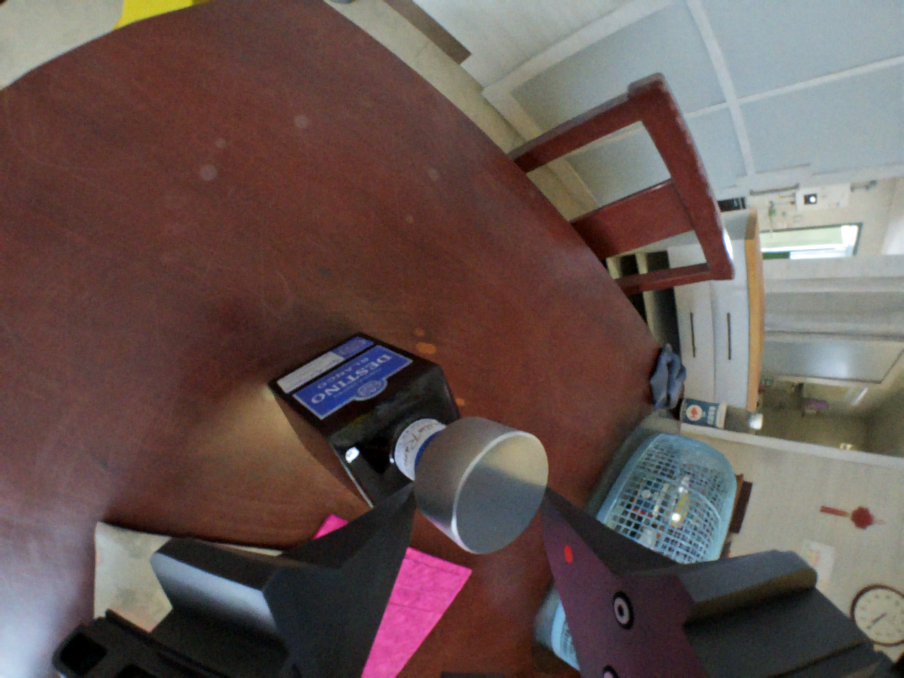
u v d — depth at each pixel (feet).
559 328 1.301
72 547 0.390
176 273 0.555
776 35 1.731
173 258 0.549
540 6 2.772
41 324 0.382
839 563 2.927
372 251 0.824
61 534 0.379
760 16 1.676
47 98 0.329
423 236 0.912
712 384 3.979
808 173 2.713
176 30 0.462
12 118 0.294
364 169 0.795
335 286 0.772
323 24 0.674
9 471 0.327
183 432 0.569
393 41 3.351
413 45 3.525
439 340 0.958
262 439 0.675
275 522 0.685
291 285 0.709
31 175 0.340
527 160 1.428
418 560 0.922
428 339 0.935
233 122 0.589
